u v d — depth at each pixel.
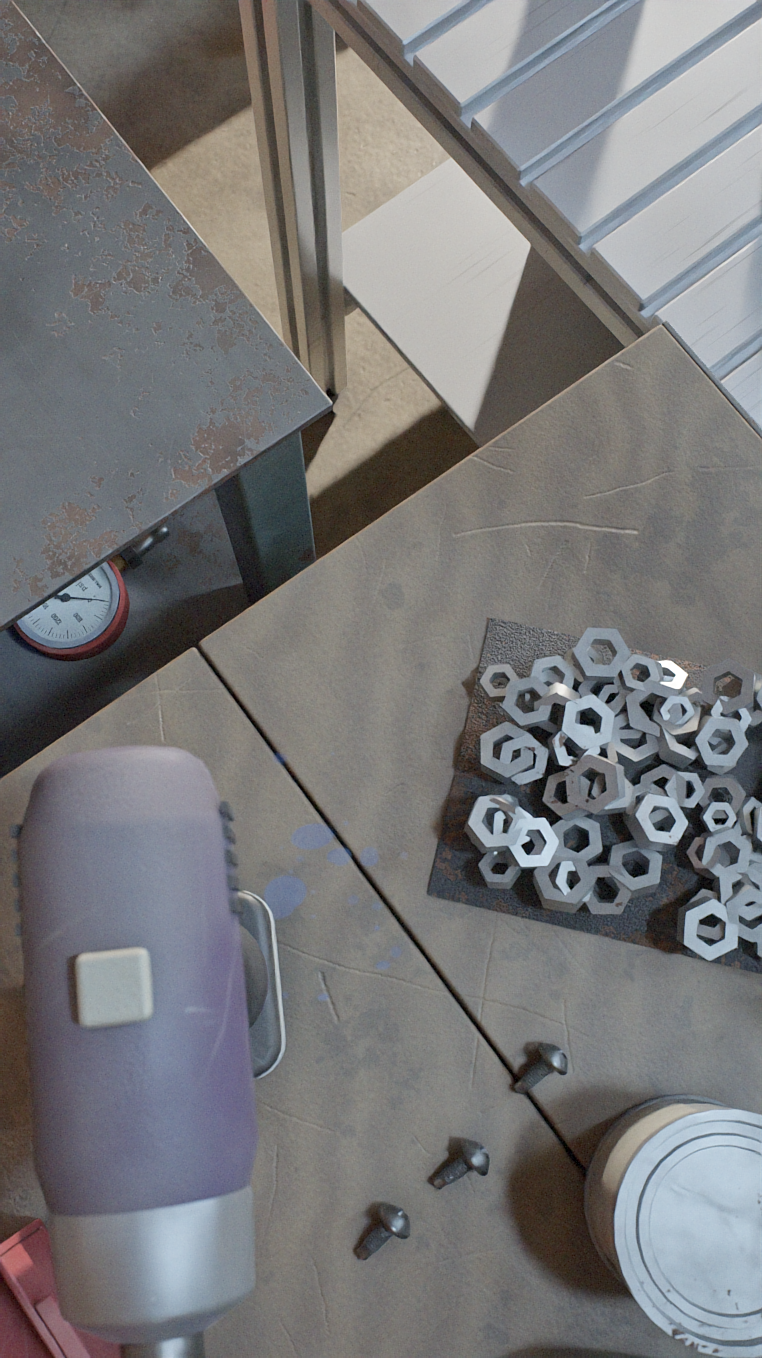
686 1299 0.401
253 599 0.797
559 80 0.733
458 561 0.515
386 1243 0.458
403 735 0.500
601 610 0.511
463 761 0.496
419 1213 0.461
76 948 0.295
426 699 0.503
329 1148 0.465
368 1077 0.471
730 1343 0.397
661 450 0.527
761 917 0.465
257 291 1.535
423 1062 0.472
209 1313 0.286
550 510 0.521
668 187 0.731
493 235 1.289
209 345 0.536
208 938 0.304
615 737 0.478
